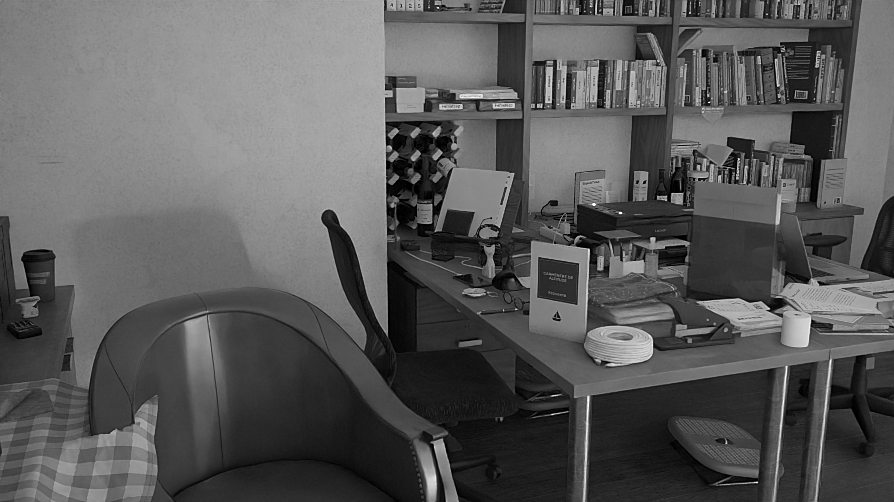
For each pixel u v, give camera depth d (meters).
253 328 2.126
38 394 1.927
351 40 3.035
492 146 4.086
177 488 2.024
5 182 2.741
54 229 2.821
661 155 4.109
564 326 2.303
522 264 3.138
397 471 1.970
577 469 2.134
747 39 4.473
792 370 4.146
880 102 4.884
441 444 1.940
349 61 3.048
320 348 2.130
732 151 4.517
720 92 4.145
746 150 4.415
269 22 2.923
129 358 1.887
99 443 1.728
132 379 1.859
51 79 2.725
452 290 2.787
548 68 3.793
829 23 4.277
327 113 3.060
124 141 2.839
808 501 2.454
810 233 4.293
